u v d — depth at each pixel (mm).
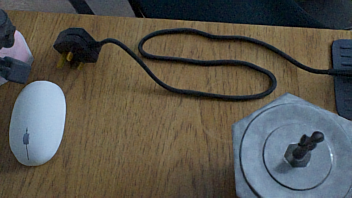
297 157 319
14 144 424
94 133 453
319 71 455
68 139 452
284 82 467
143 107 464
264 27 501
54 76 488
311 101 455
